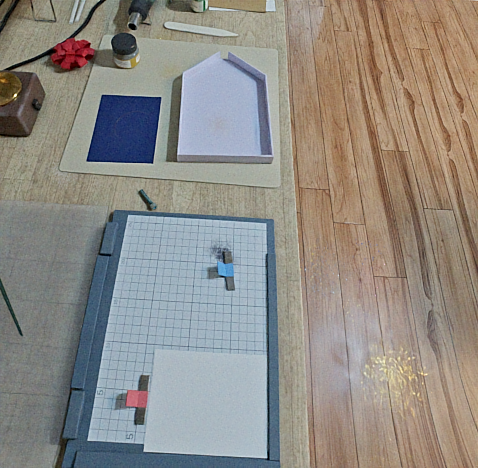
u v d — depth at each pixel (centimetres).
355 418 117.9
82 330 49.8
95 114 70.2
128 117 70.2
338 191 160.4
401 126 180.1
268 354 50.0
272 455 44.0
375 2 228.3
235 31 84.2
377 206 157.6
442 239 151.2
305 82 192.1
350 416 118.1
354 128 178.2
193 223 59.2
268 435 45.3
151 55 78.8
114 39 73.9
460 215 157.0
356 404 119.9
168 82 75.2
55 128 68.5
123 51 73.0
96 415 45.5
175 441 44.5
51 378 48.1
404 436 116.1
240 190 63.6
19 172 63.5
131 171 64.3
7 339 50.2
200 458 43.5
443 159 171.3
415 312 135.9
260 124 70.4
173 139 68.1
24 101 64.4
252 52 80.7
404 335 131.7
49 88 73.2
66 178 63.3
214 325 51.8
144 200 61.9
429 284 141.5
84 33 81.5
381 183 163.4
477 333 132.7
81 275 55.3
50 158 65.2
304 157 168.4
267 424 45.9
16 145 66.2
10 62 76.2
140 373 48.3
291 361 50.6
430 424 118.0
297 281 56.3
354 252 146.9
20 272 55.0
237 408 46.7
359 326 132.8
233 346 50.5
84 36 81.1
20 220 59.2
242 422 45.9
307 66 198.0
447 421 118.8
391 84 193.9
